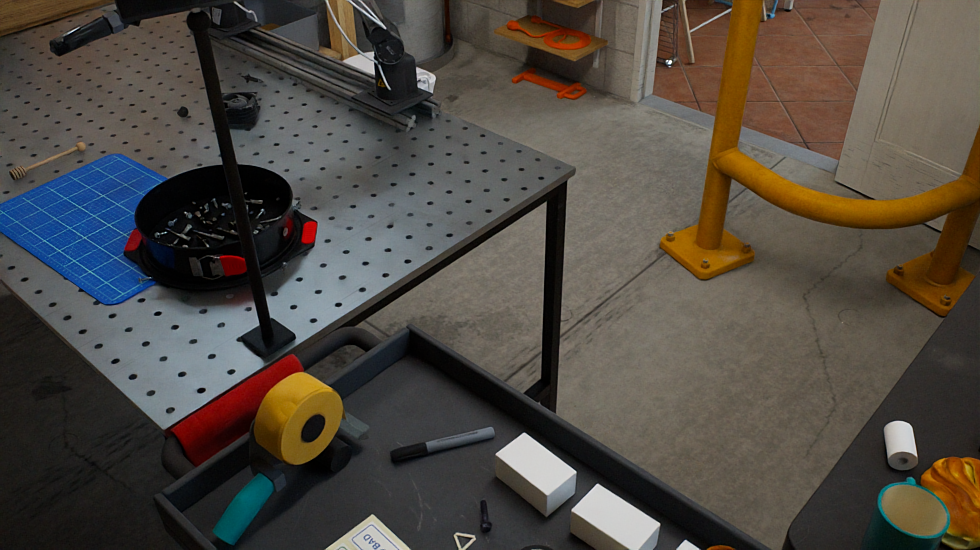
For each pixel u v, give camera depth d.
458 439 1.150
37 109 1.981
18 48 2.254
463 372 1.233
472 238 1.570
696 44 4.190
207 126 1.896
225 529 1.016
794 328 2.549
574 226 2.978
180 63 2.162
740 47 2.384
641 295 2.679
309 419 1.035
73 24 2.380
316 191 1.680
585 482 1.108
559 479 1.060
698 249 2.806
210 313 1.394
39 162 1.753
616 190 3.157
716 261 2.757
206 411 1.158
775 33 4.290
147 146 1.829
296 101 1.987
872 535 1.053
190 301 1.418
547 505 1.053
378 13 1.786
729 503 2.057
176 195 1.598
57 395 2.363
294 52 2.154
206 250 1.411
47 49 2.246
